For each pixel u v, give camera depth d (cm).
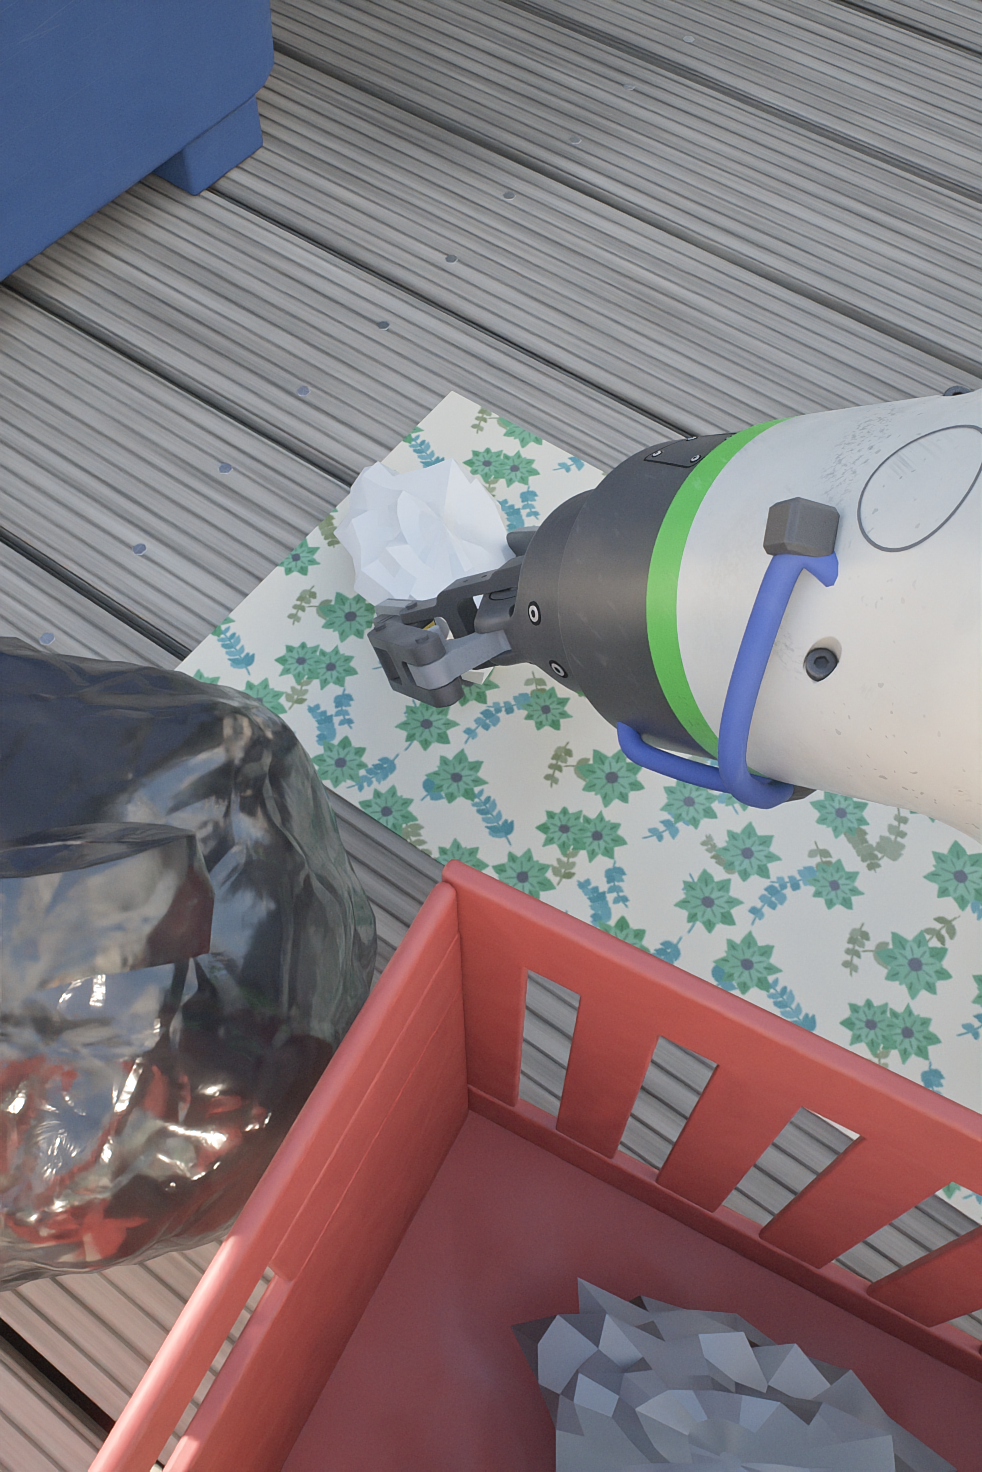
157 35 65.8
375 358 69.4
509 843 55.1
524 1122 46.3
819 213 74.9
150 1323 46.2
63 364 69.3
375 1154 35.0
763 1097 32.4
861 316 71.4
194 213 75.1
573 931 30.0
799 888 54.0
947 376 68.7
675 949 52.7
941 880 54.2
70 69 62.7
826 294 71.8
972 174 76.6
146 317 70.9
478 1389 44.4
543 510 63.9
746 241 73.8
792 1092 30.9
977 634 25.9
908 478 28.3
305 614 60.9
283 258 73.2
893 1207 34.3
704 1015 29.7
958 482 26.9
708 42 83.0
